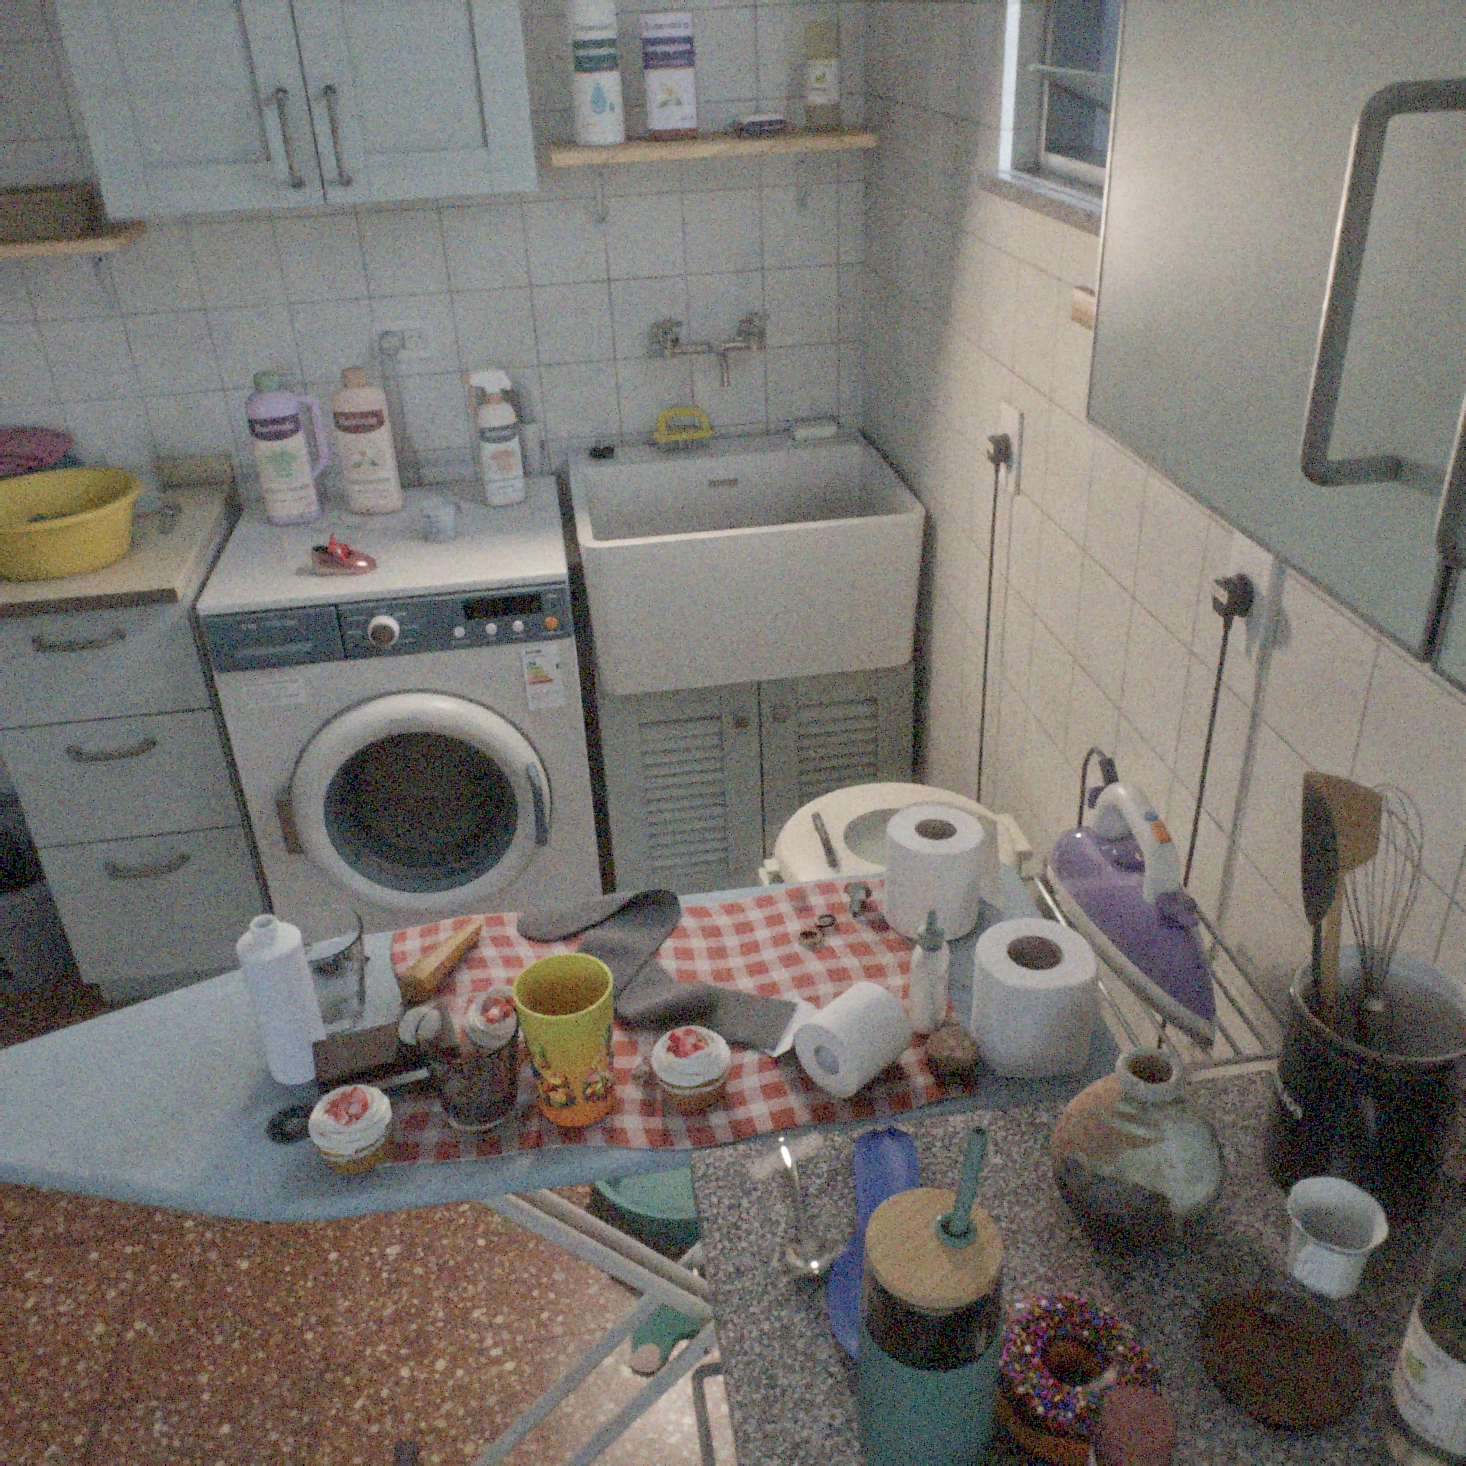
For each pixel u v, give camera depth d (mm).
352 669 2258
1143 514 1497
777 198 2544
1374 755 1110
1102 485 1600
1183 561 1413
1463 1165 995
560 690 2335
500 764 2340
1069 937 1159
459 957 1314
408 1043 1160
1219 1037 1451
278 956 1115
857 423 2780
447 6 2059
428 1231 2105
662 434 2647
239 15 2024
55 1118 1158
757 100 2457
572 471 2585
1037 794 1952
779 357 2690
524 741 2350
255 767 2318
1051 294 1693
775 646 2378
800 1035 1142
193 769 2346
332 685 2266
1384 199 496
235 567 2298
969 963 1289
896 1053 1142
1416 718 1049
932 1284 698
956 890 1291
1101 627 1650
